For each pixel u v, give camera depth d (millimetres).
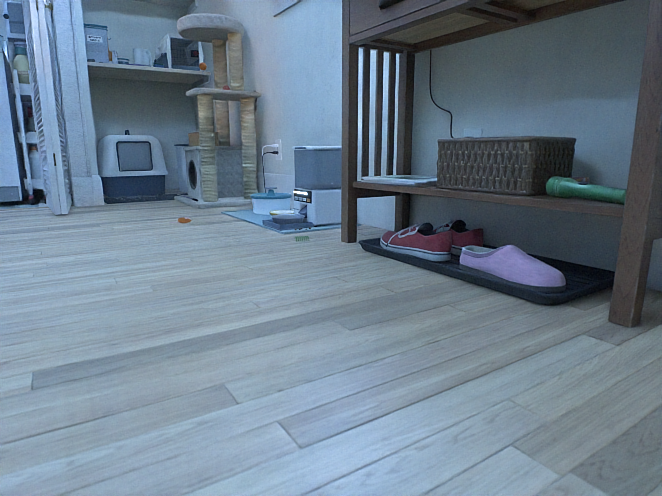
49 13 2327
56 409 523
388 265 1201
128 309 864
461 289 988
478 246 1133
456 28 1282
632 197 734
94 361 646
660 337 722
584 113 1075
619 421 495
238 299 926
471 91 1354
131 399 547
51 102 2031
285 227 1722
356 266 1191
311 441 467
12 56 3071
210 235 1644
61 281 1055
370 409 526
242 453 448
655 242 964
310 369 624
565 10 1038
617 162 1025
